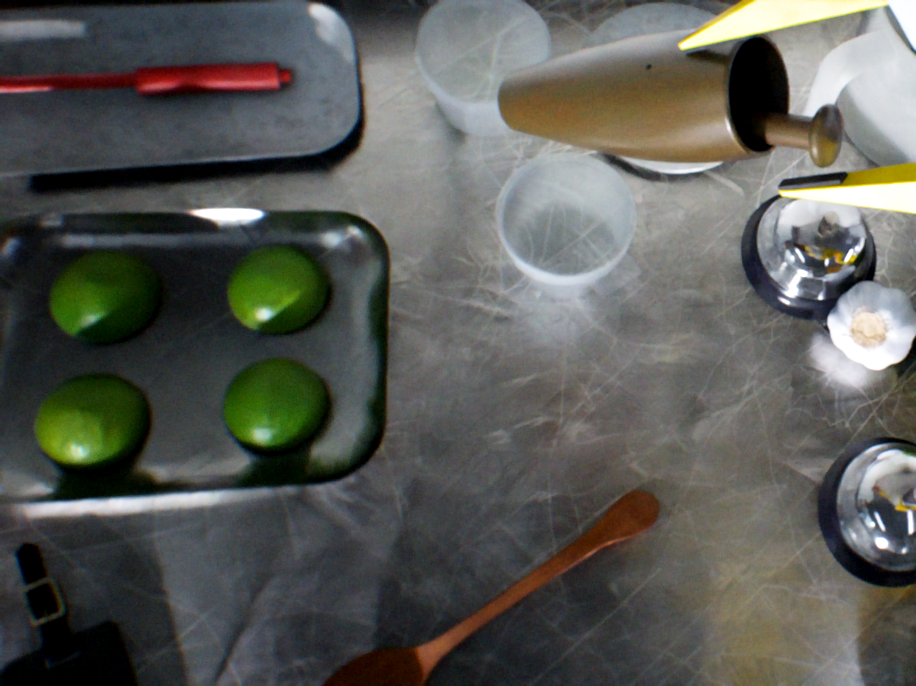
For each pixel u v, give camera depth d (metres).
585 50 0.439
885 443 0.697
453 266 0.675
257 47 0.690
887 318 0.681
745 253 0.720
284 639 0.586
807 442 0.689
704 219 0.724
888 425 0.705
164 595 0.580
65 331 0.607
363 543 0.611
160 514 0.593
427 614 0.606
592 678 0.615
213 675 0.573
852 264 0.696
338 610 0.597
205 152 0.656
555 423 0.657
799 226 0.690
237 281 0.621
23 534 0.575
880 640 0.659
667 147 0.419
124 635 0.570
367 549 0.610
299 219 0.651
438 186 0.690
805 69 0.781
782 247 0.690
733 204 0.733
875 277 0.739
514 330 0.670
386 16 0.720
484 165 0.701
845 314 0.687
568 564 0.613
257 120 0.674
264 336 0.633
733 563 0.654
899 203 0.401
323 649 0.589
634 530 0.634
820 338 0.715
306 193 0.669
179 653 0.573
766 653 0.641
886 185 0.398
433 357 0.654
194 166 0.659
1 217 0.624
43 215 0.616
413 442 0.635
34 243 0.618
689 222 0.721
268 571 0.595
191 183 0.655
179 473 0.597
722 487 0.667
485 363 0.660
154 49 0.674
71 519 0.582
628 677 0.619
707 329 0.699
